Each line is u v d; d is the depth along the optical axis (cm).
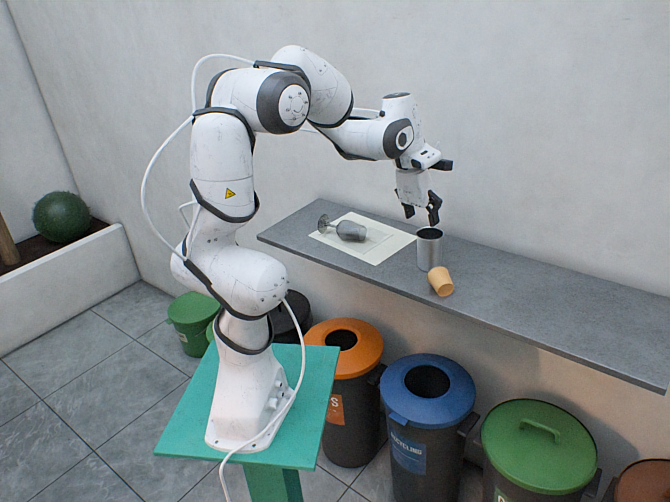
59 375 271.1
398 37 142.4
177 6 196.2
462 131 142.8
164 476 213.1
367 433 199.3
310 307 211.4
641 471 137.2
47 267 293.7
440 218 161.2
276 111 83.4
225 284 91.6
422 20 135.8
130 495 207.1
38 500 209.2
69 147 322.1
